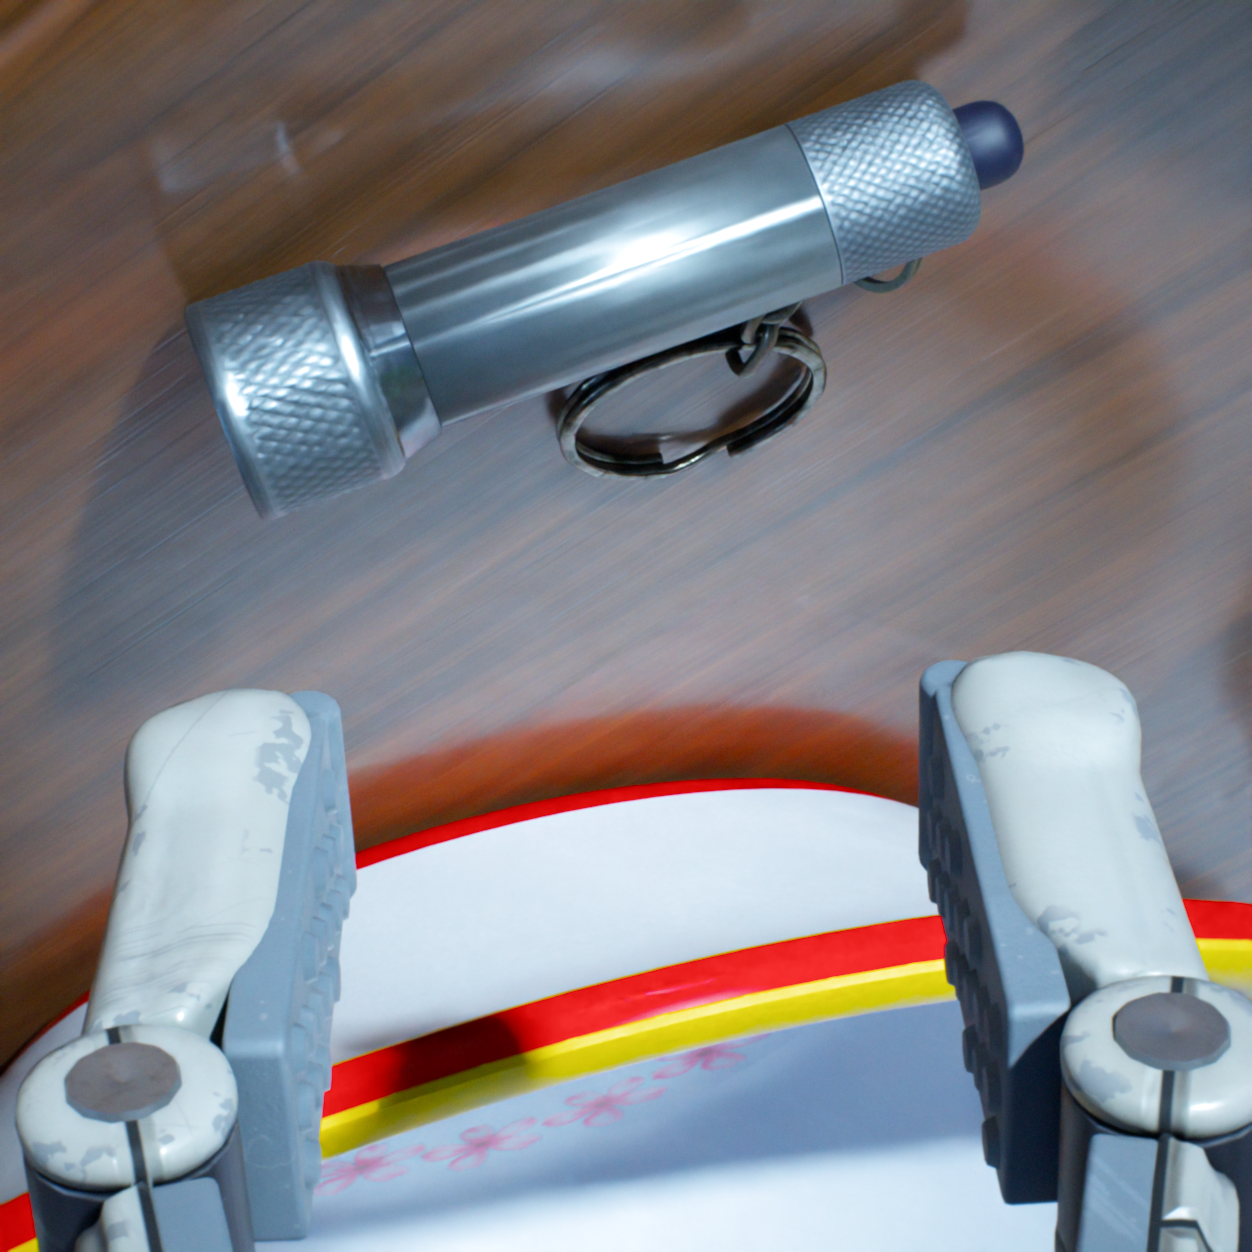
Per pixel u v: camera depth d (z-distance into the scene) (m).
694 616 0.363
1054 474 0.358
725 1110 0.490
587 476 0.329
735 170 0.278
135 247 0.274
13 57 0.255
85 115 0.258
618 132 0.280
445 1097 0.326
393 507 0.324
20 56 0.255
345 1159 0.466
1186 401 0.352
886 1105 0.483
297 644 0.343
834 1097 0.486
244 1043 0.194
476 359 0.276
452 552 0.335
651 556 0.348
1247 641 0.414
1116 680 0.220
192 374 0.293
